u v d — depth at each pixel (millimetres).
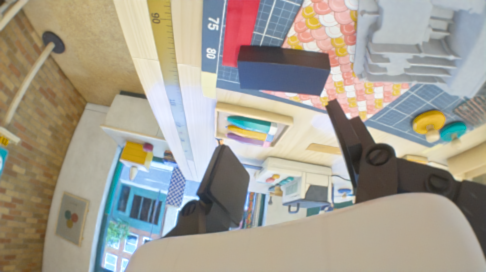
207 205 92
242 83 255
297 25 192
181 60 273
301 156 555
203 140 549
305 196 551
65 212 1779
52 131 1735
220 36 224
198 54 259
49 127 1671
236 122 377
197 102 375
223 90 330
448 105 231
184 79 314
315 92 247
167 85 335
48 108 1602
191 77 308
